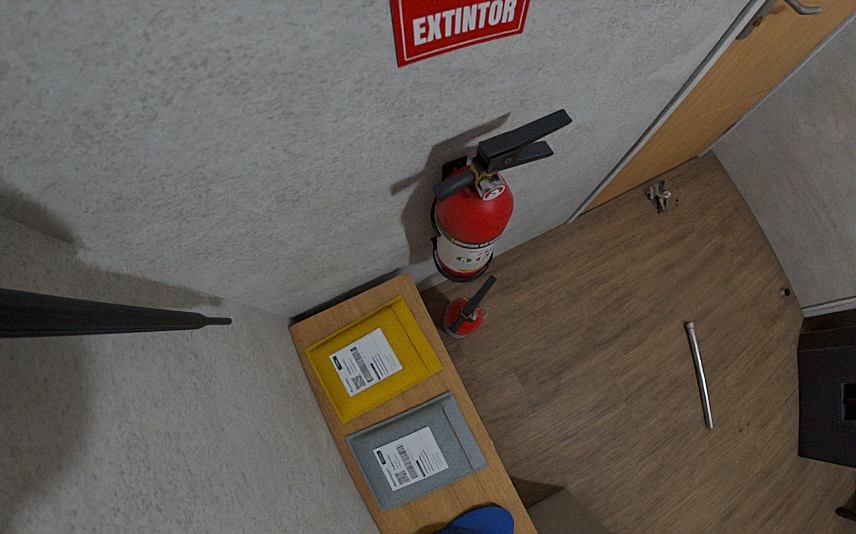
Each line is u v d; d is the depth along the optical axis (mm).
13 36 82
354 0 186
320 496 477
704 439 1004
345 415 665
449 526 593
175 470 241
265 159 287
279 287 577
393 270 810
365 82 262
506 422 1069
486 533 573
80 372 188
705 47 414
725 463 964
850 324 1084
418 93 303
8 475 97
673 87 521
